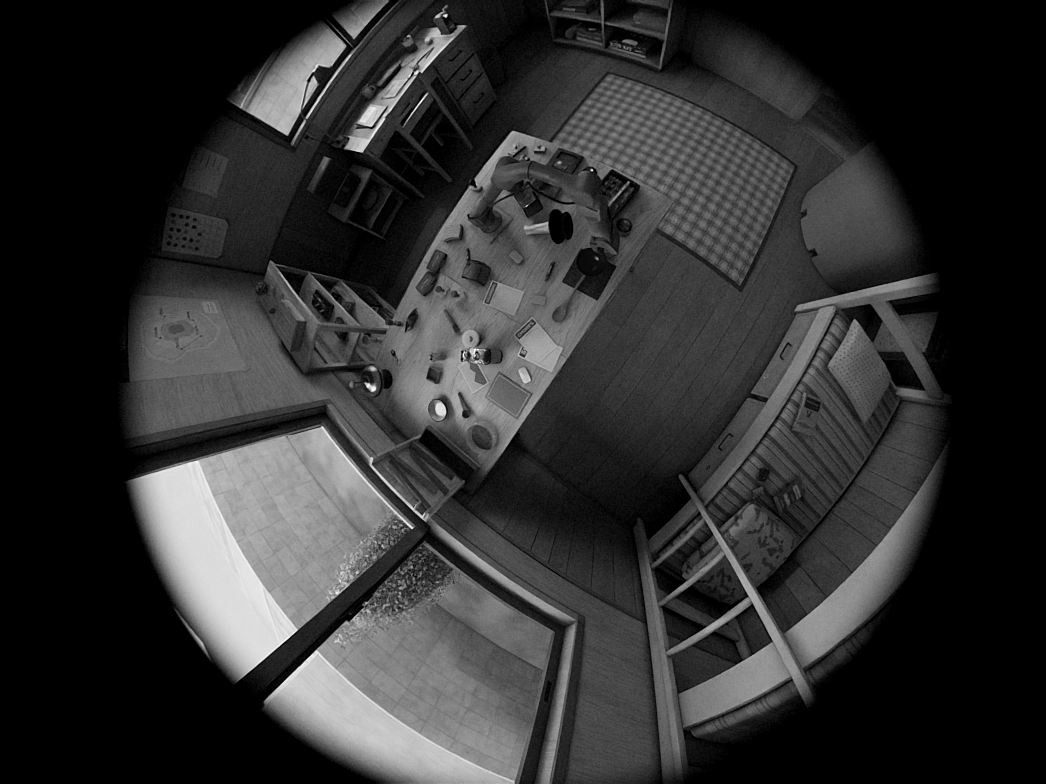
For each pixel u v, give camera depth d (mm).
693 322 1462
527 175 500
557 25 1125
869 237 654
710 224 1331
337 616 414
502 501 1224
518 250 945
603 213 572
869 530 669
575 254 895
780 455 1041
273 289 1019
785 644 349
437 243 1027
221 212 816
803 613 741
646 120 1302
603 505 1746
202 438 444
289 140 930
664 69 1159
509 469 1519
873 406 759
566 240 896
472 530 953
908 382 728
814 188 964
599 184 494
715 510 1166
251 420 615
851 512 832
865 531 689
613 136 1390
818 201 916
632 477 1673
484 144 1633
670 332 1509
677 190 1351
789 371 1088
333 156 1248
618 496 1712
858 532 726
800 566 957
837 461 927
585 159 828
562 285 922
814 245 1066
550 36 1308
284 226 1289
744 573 656
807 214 1041
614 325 1594
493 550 921
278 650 258
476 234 978
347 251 1972
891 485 657
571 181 490
